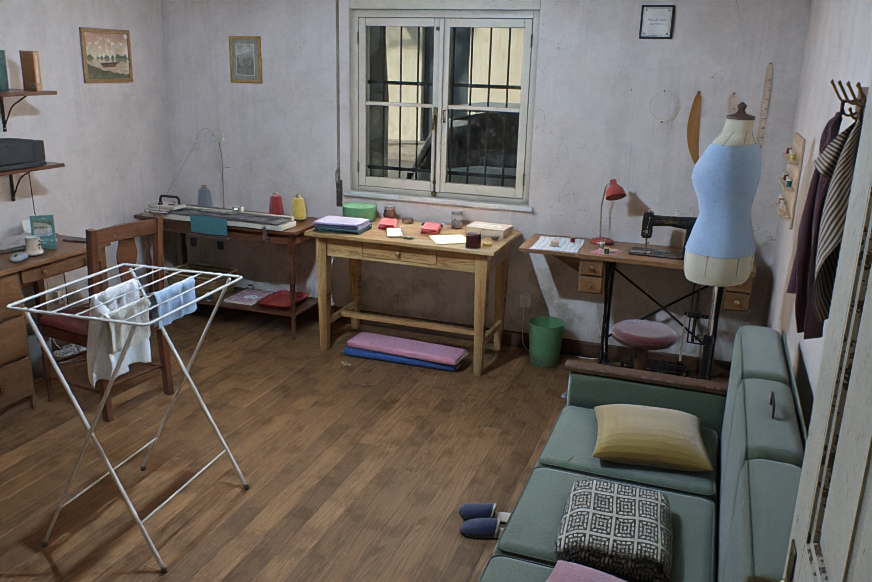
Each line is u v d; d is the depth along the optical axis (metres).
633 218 4.534
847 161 1.776
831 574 0.896
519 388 4.345
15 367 3.787
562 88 4.483
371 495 3.239
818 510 1.020
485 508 3.067
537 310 4.879
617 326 3.947
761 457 1.885
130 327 2.655
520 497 2.474
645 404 3.058
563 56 4.435
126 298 2.909
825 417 1.013
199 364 4.556
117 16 4.877
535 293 4.855
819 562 0.988
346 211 4.852
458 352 4.590
